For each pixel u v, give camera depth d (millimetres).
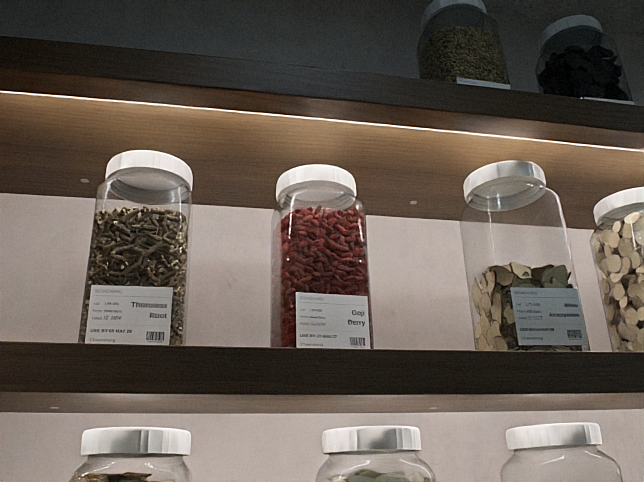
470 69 700
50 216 741
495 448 742
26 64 501
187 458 667
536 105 599
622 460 770
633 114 623
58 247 729
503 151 680
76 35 850
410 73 947
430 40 748
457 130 605
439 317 795
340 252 583
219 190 750
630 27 1076
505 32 1027
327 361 456
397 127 629
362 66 933
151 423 674
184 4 910
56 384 410
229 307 743
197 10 910
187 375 431
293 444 696
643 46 1089
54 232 735
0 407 608
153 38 874
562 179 747
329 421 715
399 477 474
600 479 754
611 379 498
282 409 668
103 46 523
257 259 775
